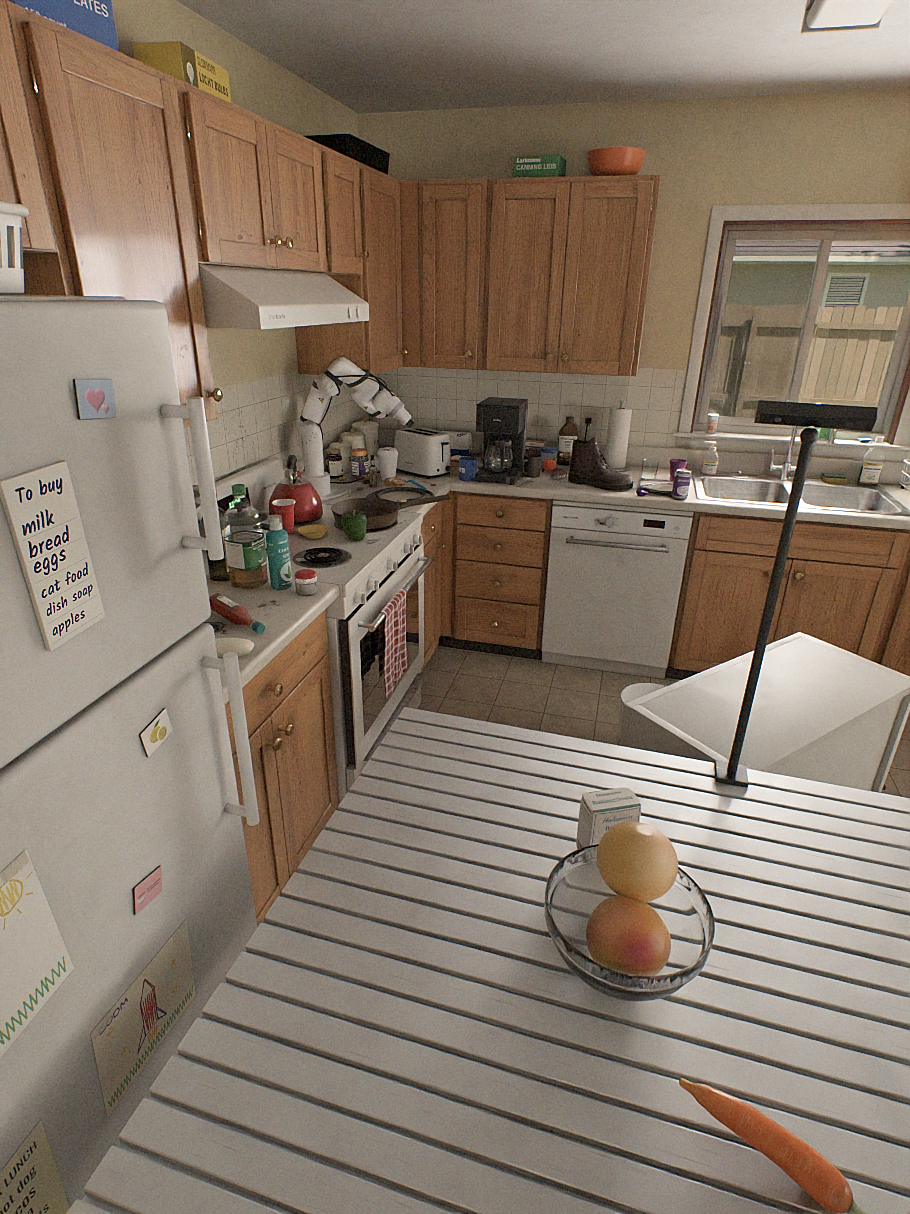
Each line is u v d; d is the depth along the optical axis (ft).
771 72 8.152
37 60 3.951
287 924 3.412
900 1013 3.030
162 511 3.136
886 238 9.582
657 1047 2.877
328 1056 2.851
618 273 9.387
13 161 3.879
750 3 6.257
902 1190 2.443
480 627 11.132
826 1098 2.703
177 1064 2.784
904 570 9.151
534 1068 2.791
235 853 4.184
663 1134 2.578
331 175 7.554
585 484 10.152
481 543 10.509
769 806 4.254
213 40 6.985
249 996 3.057
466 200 9.509
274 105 8.185
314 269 7.443
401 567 8.083
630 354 9.736
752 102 9.104
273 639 5.487
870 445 10.291
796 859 3.855
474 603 10.959
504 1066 2.815
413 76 8.527
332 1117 2.614
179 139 5.160
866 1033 2.945
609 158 9.003
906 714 6.130
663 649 10.411
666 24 6.770
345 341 9.171
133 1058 3.427
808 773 5.506
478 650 11.647
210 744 3.764
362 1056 2.824
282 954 3.253
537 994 3.090
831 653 6.458
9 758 2.486
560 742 4.830
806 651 6.488
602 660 11.056
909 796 8.416
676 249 9.998
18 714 2.498
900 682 5.987
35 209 4.051
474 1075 2.762
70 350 2.525
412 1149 2.520
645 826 3.245
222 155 5.713
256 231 6.328
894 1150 2.541
